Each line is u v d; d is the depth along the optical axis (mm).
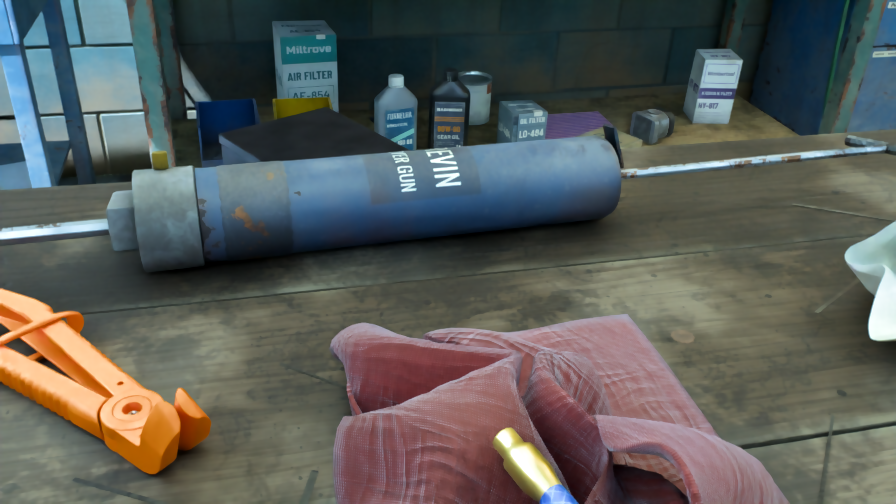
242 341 449
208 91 2481
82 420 378
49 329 423
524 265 529
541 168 536
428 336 429
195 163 2161
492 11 2565
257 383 420
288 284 500
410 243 547
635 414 407
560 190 538
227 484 362
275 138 1433
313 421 398
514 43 2635
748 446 397
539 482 289
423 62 2595
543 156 540
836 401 425
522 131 2226
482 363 375
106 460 371
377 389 379
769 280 523
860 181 656
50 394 385
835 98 2247
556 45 2677
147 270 491
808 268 538
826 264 543
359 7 2463
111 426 367
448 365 376
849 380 440
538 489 289
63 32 2137
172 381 419
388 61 2566
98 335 449
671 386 427
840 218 600
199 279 501
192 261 492
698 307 494
